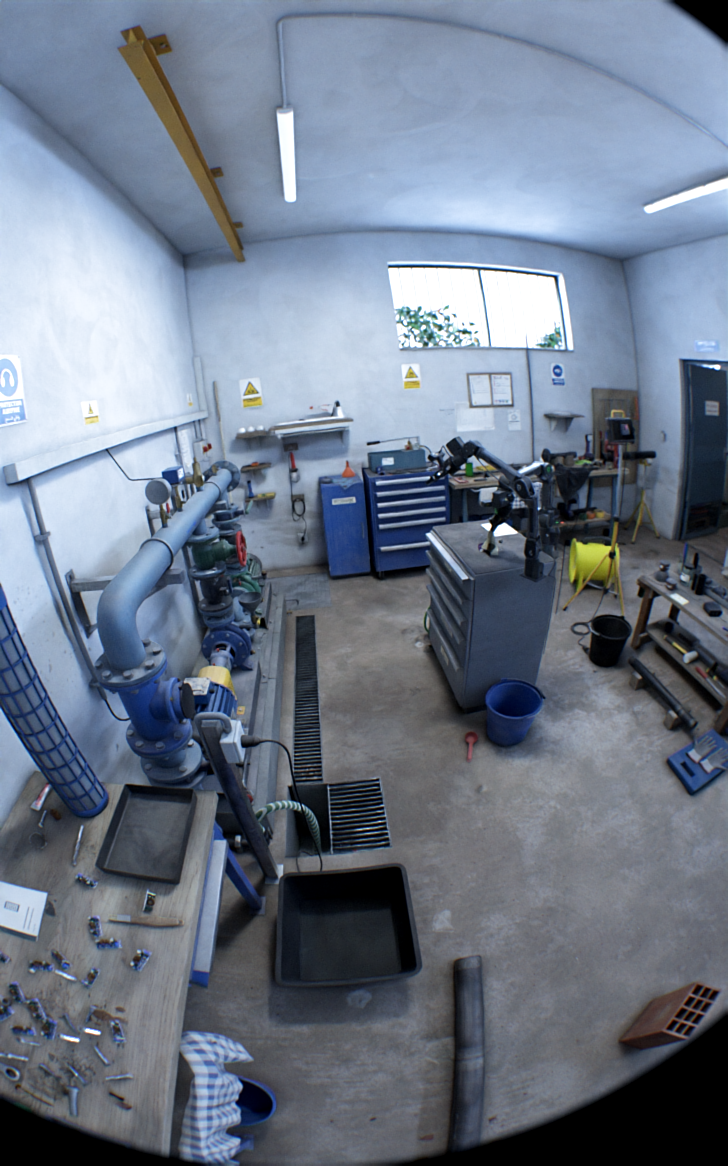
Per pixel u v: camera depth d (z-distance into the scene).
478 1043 0.370
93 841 0.734
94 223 1.592
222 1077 0.198
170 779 1.130
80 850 0.700
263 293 3.483
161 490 1.511
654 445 3.569
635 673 1.828
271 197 2.392
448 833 1.363
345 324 3.581
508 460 3.972
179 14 0.499
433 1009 0.590
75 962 0.391
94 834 0.756
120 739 1.574
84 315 1.618
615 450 3.337
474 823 1.377
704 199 1.173
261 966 0.858
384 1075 0.341
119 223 1.897
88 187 1.449
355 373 3.730
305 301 3.511
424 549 3.636
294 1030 0.575
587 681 2.020
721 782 0.947
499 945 0.781
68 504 1.496
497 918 0.901
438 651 2.452
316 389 3.781
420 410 3.832
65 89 0.741
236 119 1.338
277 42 0.748
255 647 2.656
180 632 2.625
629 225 2.170
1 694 0.669
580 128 1.080
